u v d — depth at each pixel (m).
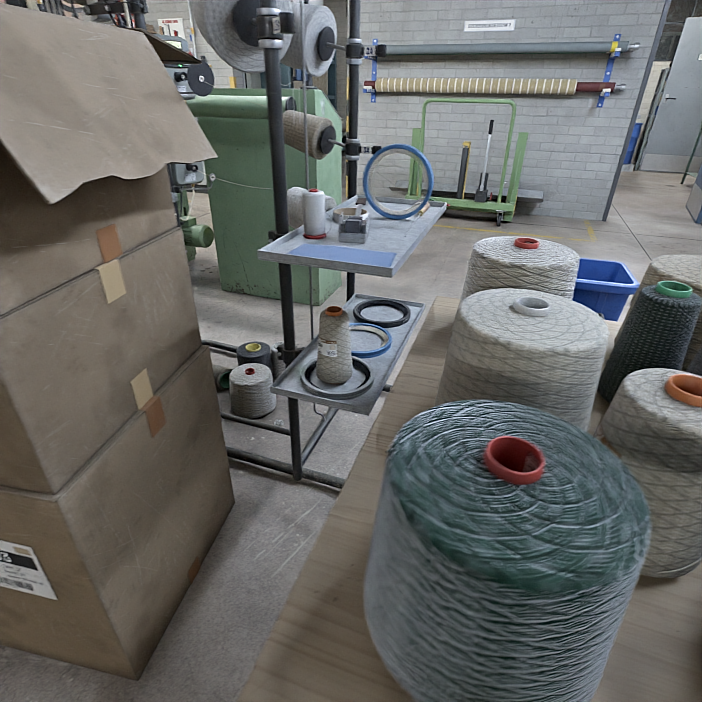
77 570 0.749
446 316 0.849
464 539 0.242
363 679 0.322
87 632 0.858
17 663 0.956
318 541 0.420
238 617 1.046
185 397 0.984
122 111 0.633
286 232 1.000
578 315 0.486
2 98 0.466
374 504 0.459
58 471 0.666
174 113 0.752
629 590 0.245
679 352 0.540
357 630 0.351
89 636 0.864
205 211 4.542
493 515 0.253
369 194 1.084
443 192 4.470
